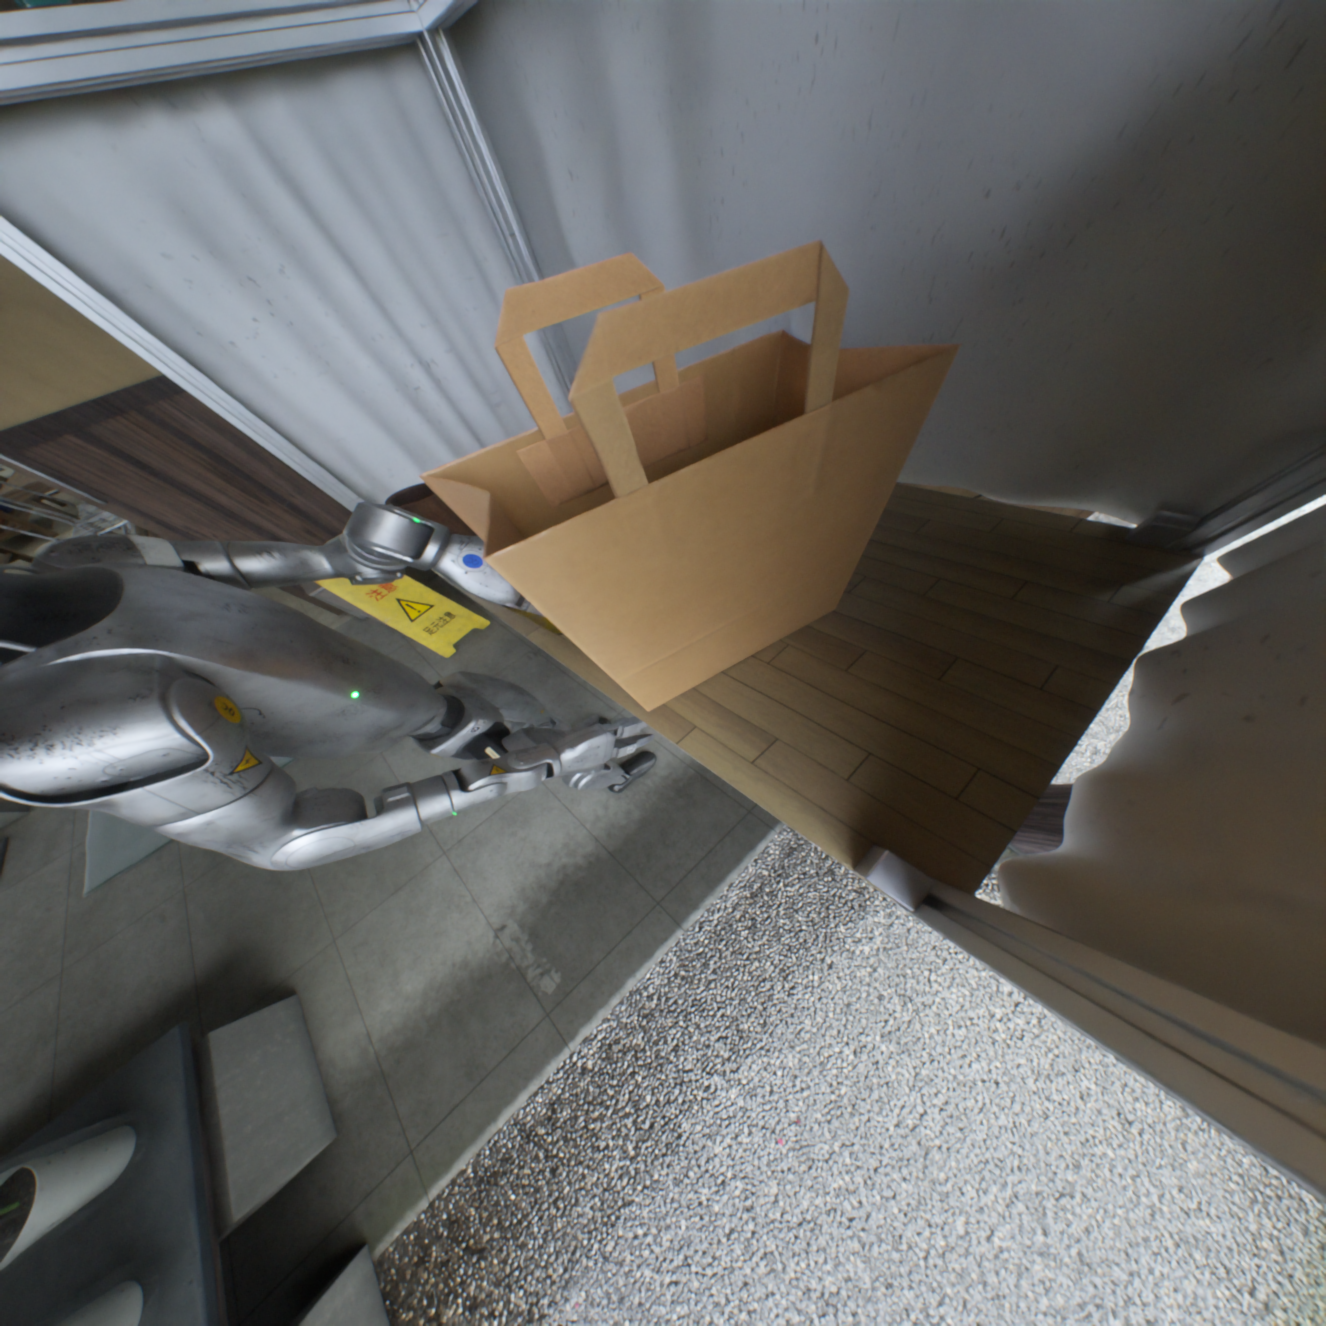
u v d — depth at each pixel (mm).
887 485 289
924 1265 592
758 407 322
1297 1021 139
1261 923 156
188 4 378
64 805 186
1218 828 214
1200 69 259
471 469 247
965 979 770
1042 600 443
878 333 488
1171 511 450
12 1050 1022
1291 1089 99
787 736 401
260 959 1044
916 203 381
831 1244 618
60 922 1225
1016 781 337
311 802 312
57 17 348
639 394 262
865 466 253
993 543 509
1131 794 274
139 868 1292
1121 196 314
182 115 434
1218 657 304
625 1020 829
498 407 855
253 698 276
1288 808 193
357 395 685
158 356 502
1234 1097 100
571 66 454
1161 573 435
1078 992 149
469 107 531
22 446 999
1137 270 338
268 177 492
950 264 393
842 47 336
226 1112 735
